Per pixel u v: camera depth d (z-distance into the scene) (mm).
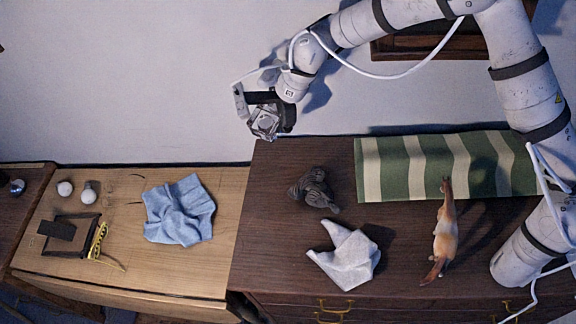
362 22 534
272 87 864
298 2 732
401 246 825
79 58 915
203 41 842
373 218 882
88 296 1143
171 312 1119
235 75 927
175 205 1108
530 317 944
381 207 897
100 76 969
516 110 455
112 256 1066
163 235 1051
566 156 473
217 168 1214
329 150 1036
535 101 429
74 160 1387
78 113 1123
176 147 1230
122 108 1082
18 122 1199
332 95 951
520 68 427
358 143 947
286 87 757
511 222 807
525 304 818
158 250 1055
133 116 1110
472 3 398
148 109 1075
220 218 1090
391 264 803
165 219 1072
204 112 1062
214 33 820
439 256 689
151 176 1242
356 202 918
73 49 888
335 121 1035
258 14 766
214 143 1188
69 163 1413
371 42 693
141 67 930
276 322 1243
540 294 692
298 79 719
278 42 826
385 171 886
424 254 803
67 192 1226
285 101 816
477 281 741
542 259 574
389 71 859
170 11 776
